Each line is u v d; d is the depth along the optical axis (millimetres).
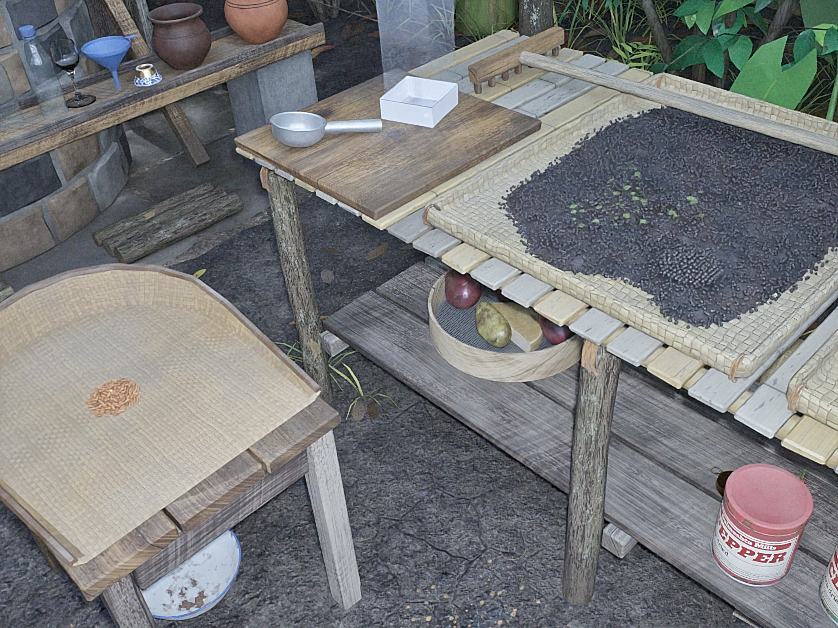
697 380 947
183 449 1104
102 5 2689
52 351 1279
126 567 982
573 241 1157
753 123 1311
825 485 1301
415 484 1634
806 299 1002
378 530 1554
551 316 1049
